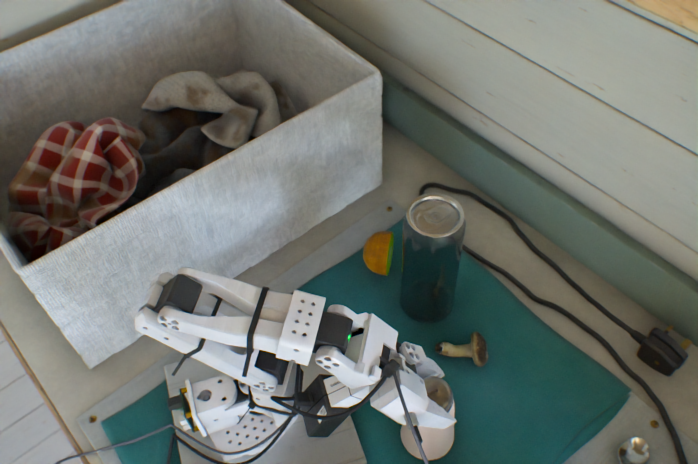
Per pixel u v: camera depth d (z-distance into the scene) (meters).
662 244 0.755
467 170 0.941
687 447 0.703
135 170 0.806
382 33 0.947
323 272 0.860
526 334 0.790
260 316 0.558
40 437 1.441
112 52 0.953
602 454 0.702
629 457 0.697
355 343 0.575
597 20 0.659
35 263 0.643
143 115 1.057
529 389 0.747
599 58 0.682
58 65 0.912
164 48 1.005
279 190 0.818
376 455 0.708
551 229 0.868
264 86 0.934
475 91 0.860
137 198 0.918
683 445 0.704
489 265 0.858
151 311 0.562
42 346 0.815
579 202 0.824
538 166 0.846
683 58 0.610
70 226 0.803
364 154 0.889
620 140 0.720
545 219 0.866
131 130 0.848
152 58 1.003
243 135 0.894
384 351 0.586
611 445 0.707
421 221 0.689
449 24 0.829
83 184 0.796
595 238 0.811
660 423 0.720
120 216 0.676
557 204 0.831
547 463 0.695
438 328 0.800
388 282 0.845
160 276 0.580
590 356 0.778
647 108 0.670
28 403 1.350
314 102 0.982
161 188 0.883
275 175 0.794
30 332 0.828
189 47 1.032
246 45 1.071
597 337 0.787
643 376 0.760
